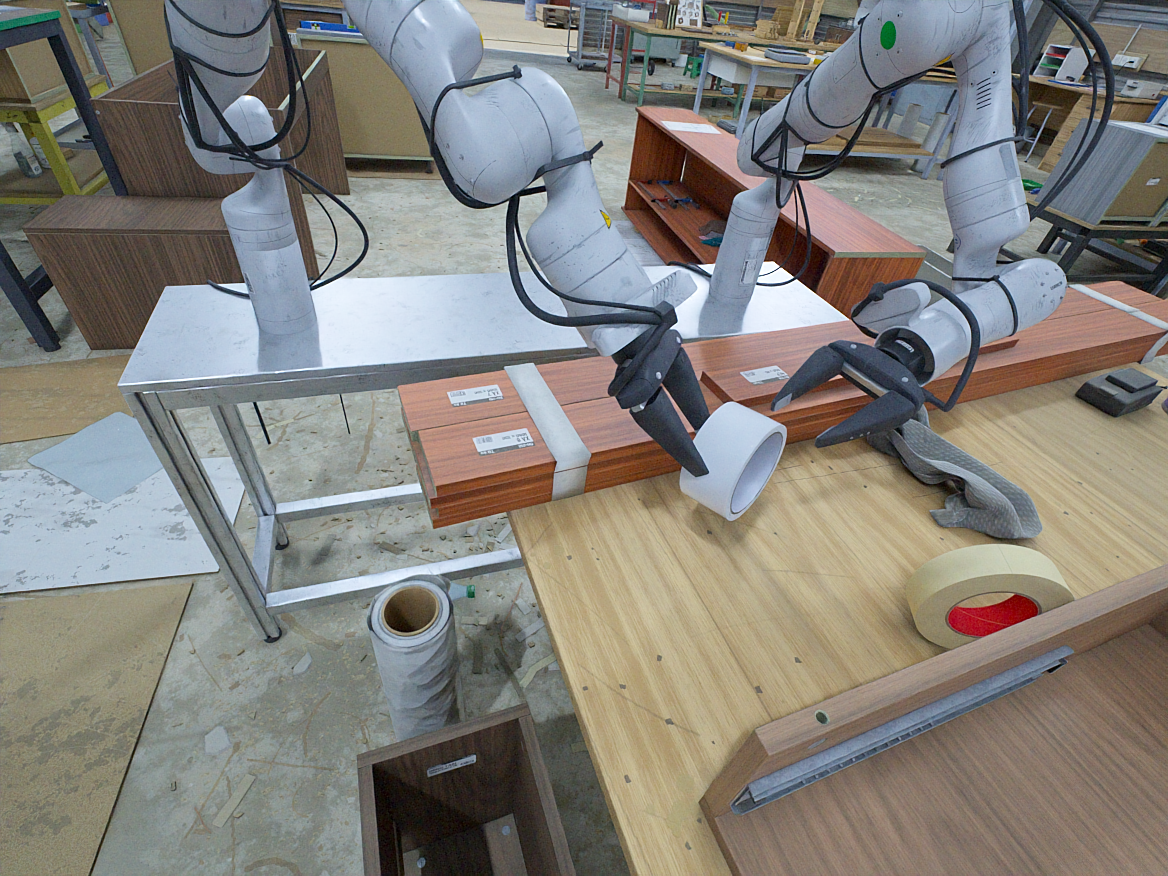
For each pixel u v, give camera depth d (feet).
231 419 3.835
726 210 10.272
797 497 2.478
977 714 1.729
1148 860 1.469
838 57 2.268
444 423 2.268
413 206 11.363
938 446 2.706
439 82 1.253
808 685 1.812
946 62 2.109
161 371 2.669
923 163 17.768
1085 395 3.316
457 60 1.311
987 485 2.390
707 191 10.908
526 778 2.576
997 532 2.355
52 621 4.122
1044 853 1.458
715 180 10.553
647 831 1.462
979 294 1.975
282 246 2.744
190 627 4.216
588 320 1.330
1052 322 3.599
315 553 4.821
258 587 3.842
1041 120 21.517
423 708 2.967
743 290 3.744
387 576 4.172
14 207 9.535
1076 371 3.531
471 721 2.478
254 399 2.822
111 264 6.128
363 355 2.930
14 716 3.623
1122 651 1.955
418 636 2.603
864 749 1.370
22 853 3.110
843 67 2.240
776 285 3.794
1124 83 19.482
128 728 3.633
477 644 4.322
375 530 5.069
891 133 17.988
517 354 3.108
